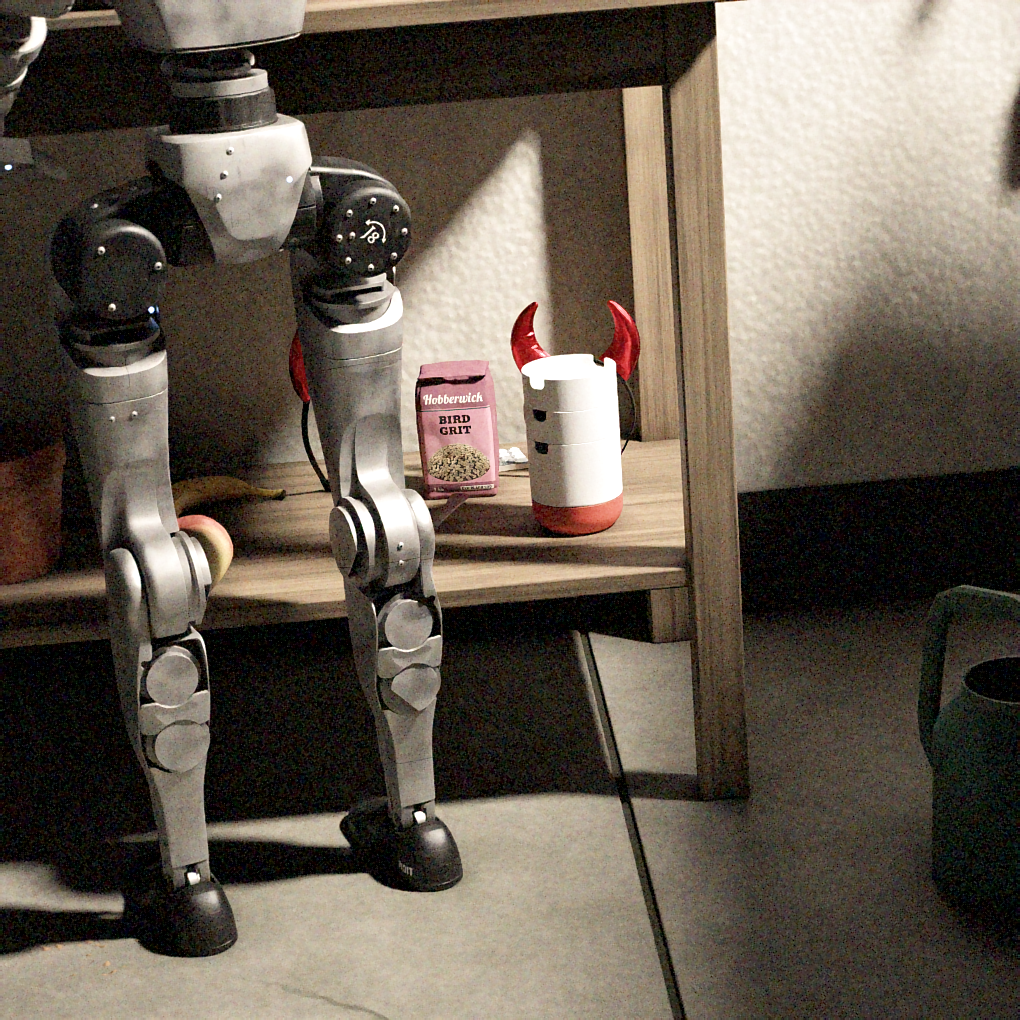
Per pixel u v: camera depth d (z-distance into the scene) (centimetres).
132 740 217.0
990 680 220.6
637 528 245.4
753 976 206.4
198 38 194.6
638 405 274.3
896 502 287.7
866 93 271.9
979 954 207.2
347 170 207.6
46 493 241.7
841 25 269.2
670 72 216.8
